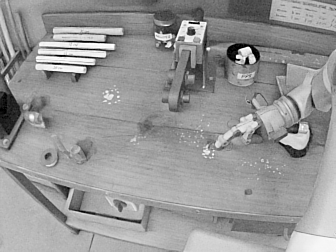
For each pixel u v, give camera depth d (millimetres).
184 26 763
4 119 677
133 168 674
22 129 739
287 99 533
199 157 696
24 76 888
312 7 840
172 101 615
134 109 792
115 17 969
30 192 955
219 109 793
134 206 755
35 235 1350
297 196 625
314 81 478
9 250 1259
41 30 1084
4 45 1105
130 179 655
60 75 885
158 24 878
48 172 655
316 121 768
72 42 922
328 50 930
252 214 603
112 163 681
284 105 530
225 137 526
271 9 880
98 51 882
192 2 914
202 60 765
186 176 663
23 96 825
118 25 996
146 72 888
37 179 1462
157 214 1306
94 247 1347
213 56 938
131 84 854
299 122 666
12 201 1471
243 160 691
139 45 978
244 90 841
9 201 1468
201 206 615
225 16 937
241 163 686
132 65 910
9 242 1292
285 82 836
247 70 804
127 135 735
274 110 528
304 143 685
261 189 640
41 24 1058
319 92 465
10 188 1528
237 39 972
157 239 1225
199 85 845
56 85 855
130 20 973
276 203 616
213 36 979
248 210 607
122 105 801
